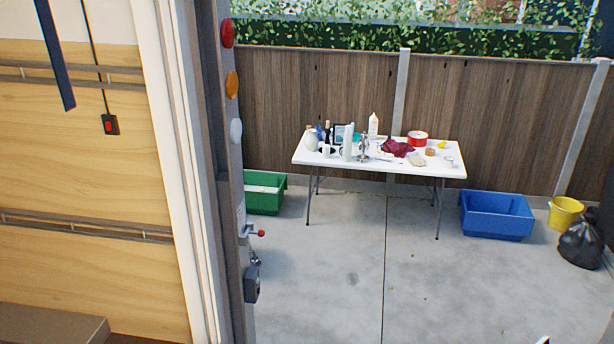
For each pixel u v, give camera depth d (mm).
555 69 3832
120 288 1827
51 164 1562
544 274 3639
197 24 1167
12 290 1959
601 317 3234
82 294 1889
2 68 1401
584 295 3431
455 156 3920
